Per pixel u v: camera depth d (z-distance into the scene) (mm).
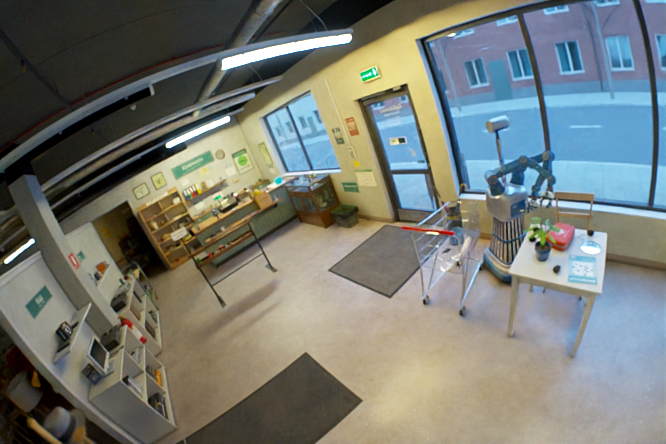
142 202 6152
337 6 2891
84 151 3959
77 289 2332
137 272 4696
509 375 1498
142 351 2678
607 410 794
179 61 2841
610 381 934
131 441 1654
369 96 3489
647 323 999
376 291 3069
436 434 1377
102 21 1249
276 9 2564
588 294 1100
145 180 6135
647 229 1279
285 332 2988
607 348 1140
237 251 5722
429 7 2089
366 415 1733
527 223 2475
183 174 6689
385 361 2150
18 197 1828
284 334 2961
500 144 1982
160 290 5520
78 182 6083
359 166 4360
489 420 1283
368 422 1670
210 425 2001
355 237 4486
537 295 1970
